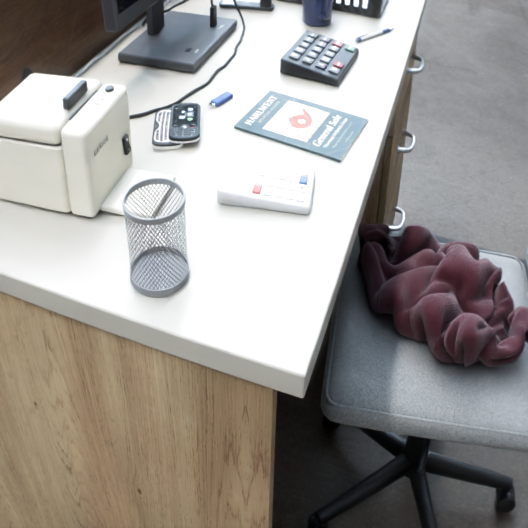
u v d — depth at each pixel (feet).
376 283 3.895
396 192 6.559
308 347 2.438
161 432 2.839
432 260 3.999
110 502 3.339
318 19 4.859
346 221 3.029
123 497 3.258
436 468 4.612
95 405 2.932
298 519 4.701
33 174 2.937
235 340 2.456
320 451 5.159
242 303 2.606
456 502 4.793
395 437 4.774
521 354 3.741
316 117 3.744
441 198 7.878
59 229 2.938
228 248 2.861
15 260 2.766
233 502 2.908
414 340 3.797
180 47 4.361
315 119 3.725
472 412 3.438
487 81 10.615
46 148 2.837
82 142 2.767
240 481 2.807
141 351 2.615
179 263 2.762
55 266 2.743
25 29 3.592
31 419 3.234
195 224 2.984
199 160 3.396
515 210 7.752
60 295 2.619
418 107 9.699
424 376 3.583
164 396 2.703
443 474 4.626
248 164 3.254
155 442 2.895
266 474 2.715
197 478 2.915
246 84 4.090
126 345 2.632
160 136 3.517
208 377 2.542
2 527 4.168
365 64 4.393
